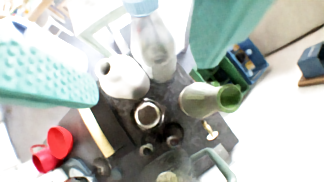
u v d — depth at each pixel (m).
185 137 0.353
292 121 0.222
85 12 0.370
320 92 0.179
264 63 0.623
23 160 1.411
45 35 0.731
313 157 0.111
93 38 0.430
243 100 0.609
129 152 0.354
